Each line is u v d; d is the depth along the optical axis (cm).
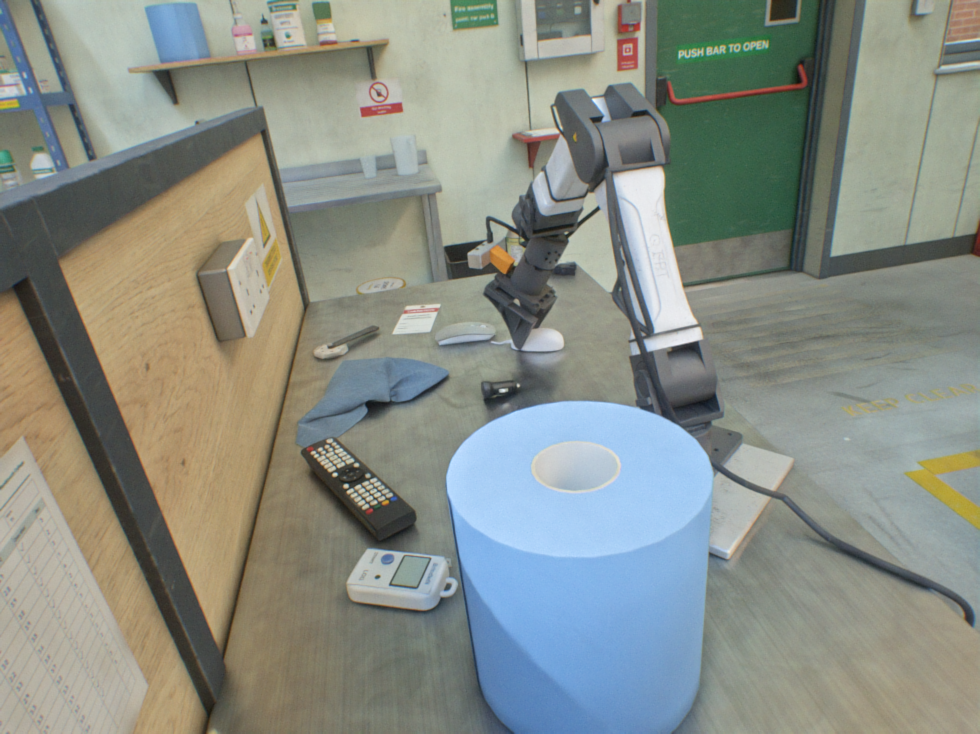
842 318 311.1
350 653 57.8
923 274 350.6
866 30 306.4
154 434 53.8
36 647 34.2
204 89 270.6
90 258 47.8
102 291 48.9
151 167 60.7
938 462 206.7
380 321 131.8
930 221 356.6
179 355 62.7
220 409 72.6
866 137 329.4
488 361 109.3
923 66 318.6
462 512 43.1
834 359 275.4
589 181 70.8
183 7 241.7
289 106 278.8
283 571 68.3
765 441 80.2
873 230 353.1
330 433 92.9
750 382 265.2
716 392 69.9
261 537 73.7
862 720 47.5
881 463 209.4
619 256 62.0
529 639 42.7
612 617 40.4
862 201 344.5
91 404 42.2
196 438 63.5
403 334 124.2
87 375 42.3
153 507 48.7
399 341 121.3
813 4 316.2
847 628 54.7
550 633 41.6
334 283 315.2
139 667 44.8
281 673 56.6
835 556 62.0
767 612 57.0
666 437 48.5
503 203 312.4
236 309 74.5
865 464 209.8
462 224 313.4
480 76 286.5
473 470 47.3
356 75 278.0
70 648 37.1
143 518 46.8
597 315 122.5
